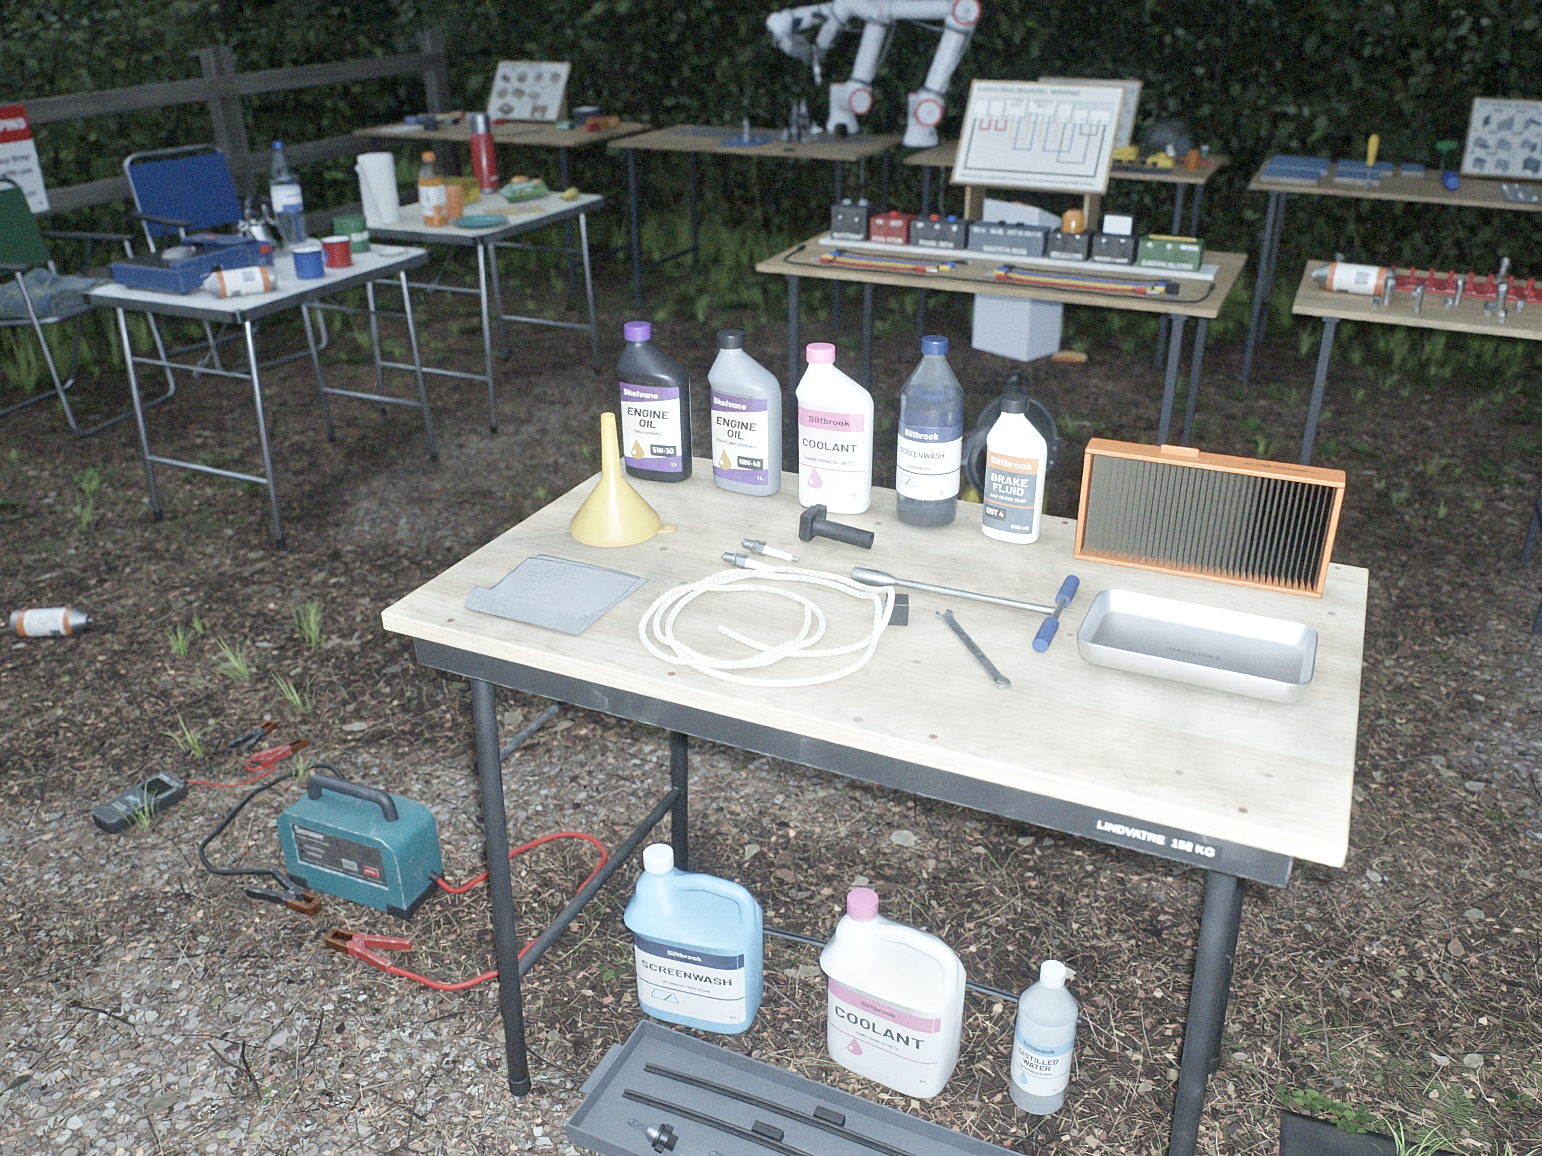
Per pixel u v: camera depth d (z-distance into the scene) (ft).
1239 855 3.684
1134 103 17.020
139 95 16.979
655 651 4.491
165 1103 5.978
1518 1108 5.878
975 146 11.591
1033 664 4.433
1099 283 10.355
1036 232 10.964
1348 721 4.084
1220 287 10.231
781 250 22.403
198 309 10.749
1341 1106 5.821
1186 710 4.155
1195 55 21.365
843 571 5.110
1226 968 5.730
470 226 13.666
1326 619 4.712
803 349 17.391
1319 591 4.845
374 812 7.151
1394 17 17.849
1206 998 4.210
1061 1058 5.744
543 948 5.912
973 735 4.035
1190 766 3.868
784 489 5.892
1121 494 5.114
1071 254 10.914
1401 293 10.064
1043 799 3.898
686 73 22.421
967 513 5.627
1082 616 4.750
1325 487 4.700
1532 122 15.155
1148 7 19.699
